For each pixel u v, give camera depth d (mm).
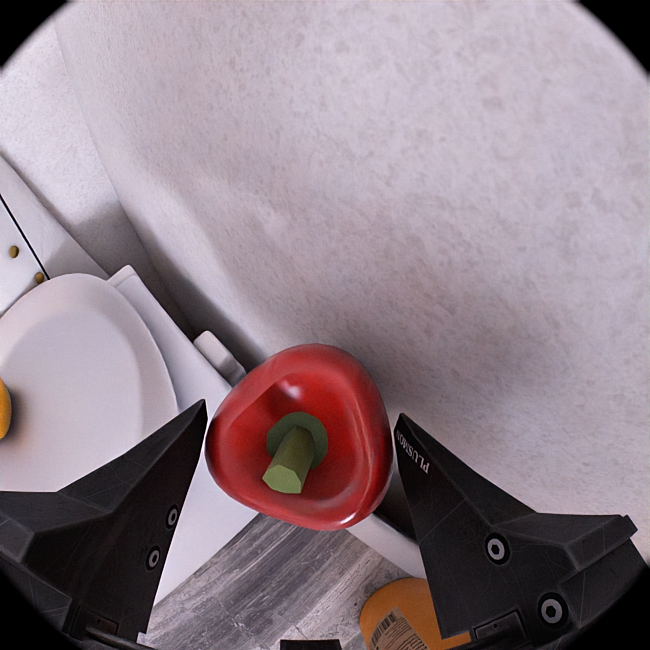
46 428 207
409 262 84
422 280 85
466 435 125
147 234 377
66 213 329
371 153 66
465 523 58
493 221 56
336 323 143
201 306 406
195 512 200
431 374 114
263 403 92
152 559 54
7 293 237
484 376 91
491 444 114
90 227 383
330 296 130
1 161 181
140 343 250
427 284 84
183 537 187
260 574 178
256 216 127
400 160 62
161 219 258
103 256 440
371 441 88
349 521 79
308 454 83
